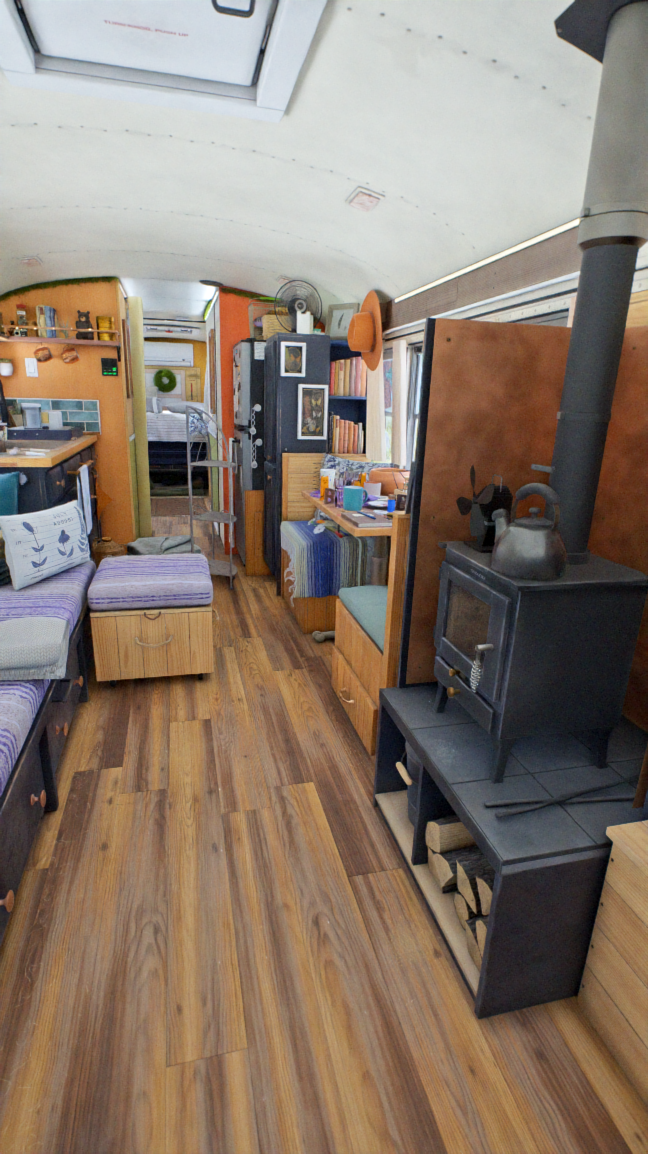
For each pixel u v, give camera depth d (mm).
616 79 1010
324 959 1278
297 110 1542
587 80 1186
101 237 2876
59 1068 1054
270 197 2204
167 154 1891
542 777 1278
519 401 1444
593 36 1071
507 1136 975
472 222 1940
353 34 1207
